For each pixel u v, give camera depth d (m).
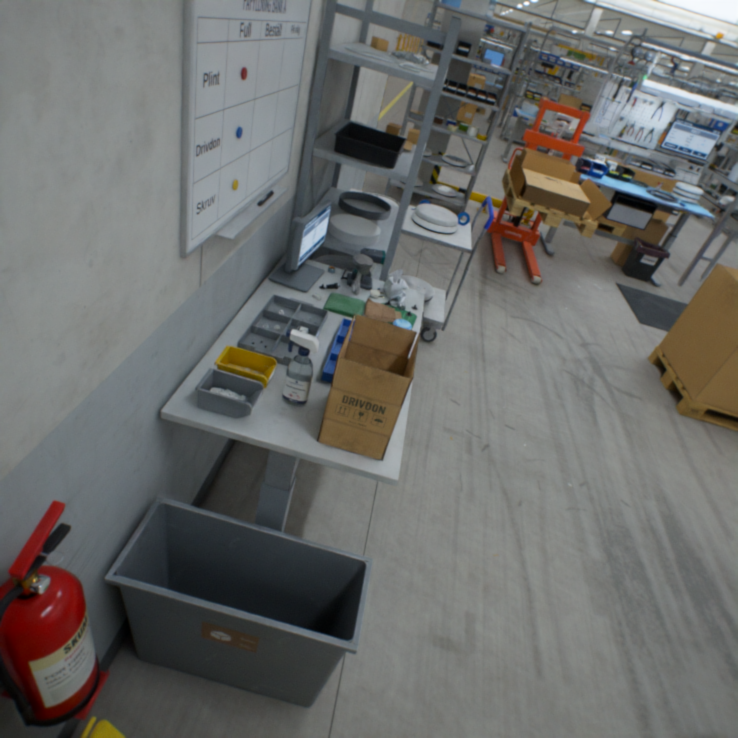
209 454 2.090
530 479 2.805
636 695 1.963
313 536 2.182
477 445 2.928
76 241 0.834
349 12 1.842
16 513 0.886
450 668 1.874
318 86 1.986
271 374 1.544
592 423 3.396
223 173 1.339
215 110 1.181
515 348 3.976
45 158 0.712
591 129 5.803
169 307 1.275
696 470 3.252
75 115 0.747
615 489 2.911
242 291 1.876
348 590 1.613
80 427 1.016
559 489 2.797
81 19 0.704
